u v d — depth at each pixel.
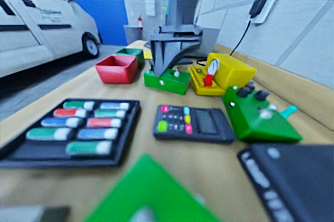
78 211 0.084
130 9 3.709
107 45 4.597
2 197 0.088
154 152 0.126
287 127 0.128
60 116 0.148
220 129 0.141
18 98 1.423
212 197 0.096
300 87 0.213
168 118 0.152
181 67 0.381
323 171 0.086
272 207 0.083
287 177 0.080
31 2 1.513
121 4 3.712
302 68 0.224
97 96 0.209
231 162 0.122
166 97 0.221
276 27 0.280
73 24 2.214
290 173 0.083
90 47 2.808
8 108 1.266
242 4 0.409
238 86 0.218
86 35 2.632
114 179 0.102
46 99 0.192
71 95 0.206
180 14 0.163
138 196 0.069
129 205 0.066
